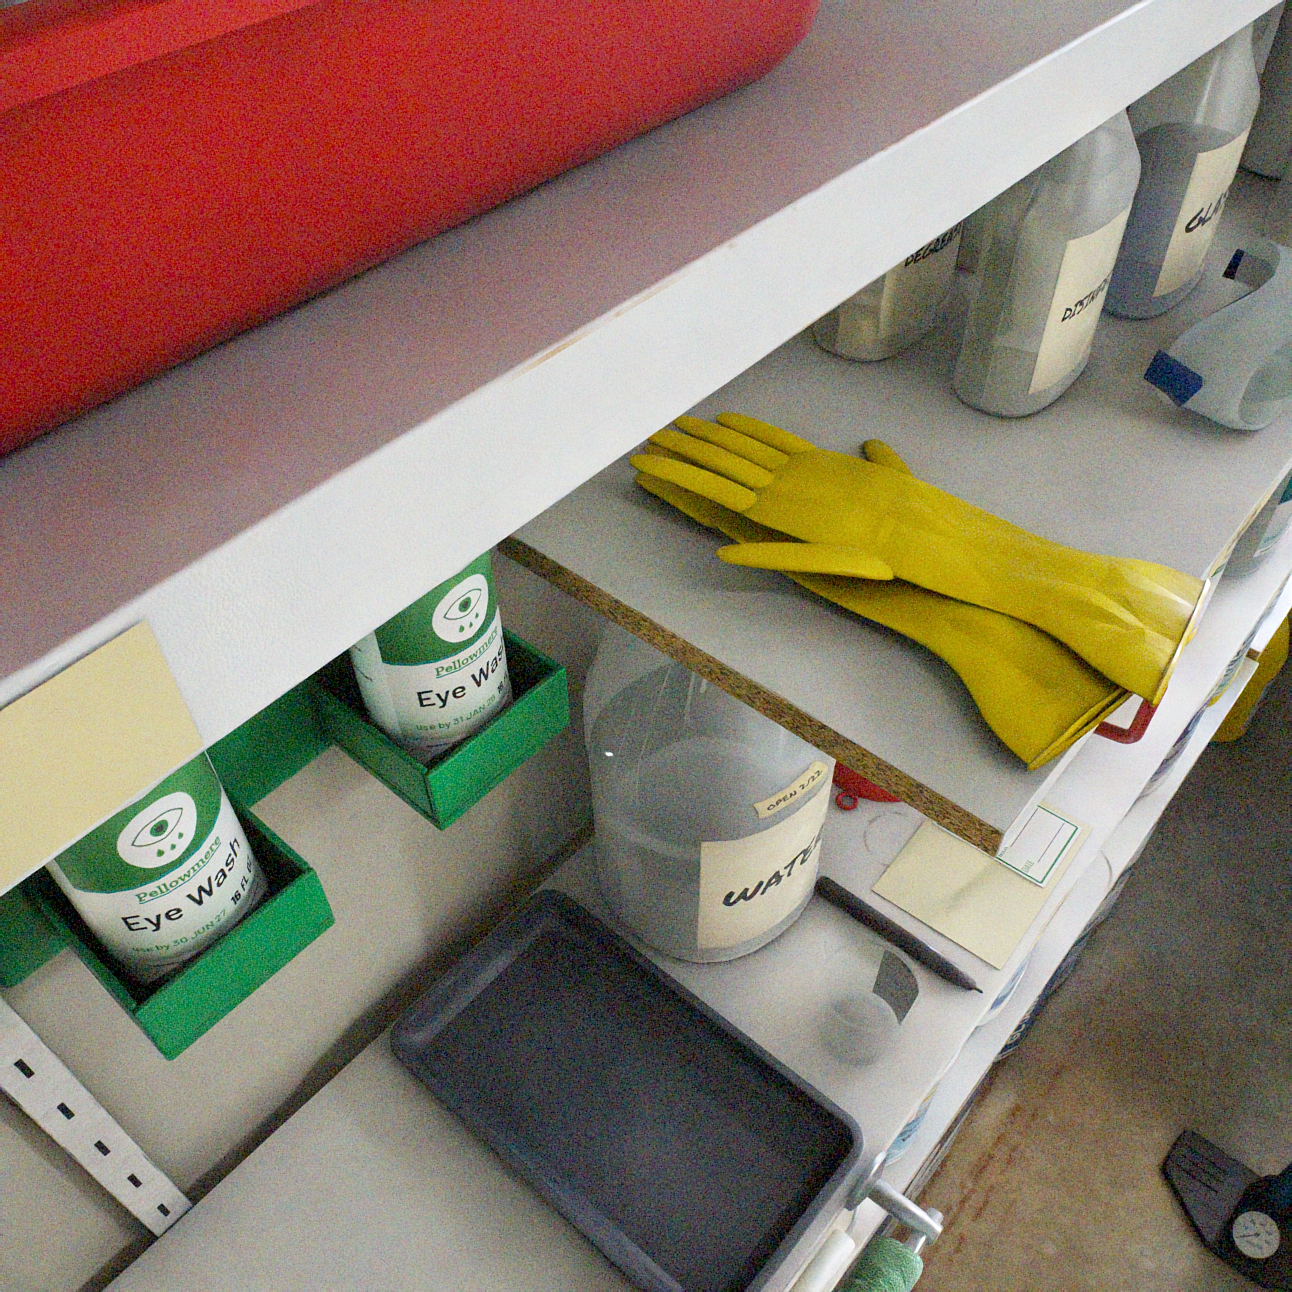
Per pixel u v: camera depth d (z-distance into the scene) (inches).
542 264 4.65
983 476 24.35
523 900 34.06
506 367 4.13
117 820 15.54
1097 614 20.22
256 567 3.62
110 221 3.42
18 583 3.39
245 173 3.69
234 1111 27.53
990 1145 58.86
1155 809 50.56
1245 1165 57.68
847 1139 27.32
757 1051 28.65
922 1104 36.55
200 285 3.84
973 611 20.56
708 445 23.38
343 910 27.05
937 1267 54.85
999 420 25.73
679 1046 29.52
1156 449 24.91
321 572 3.85
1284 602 58.70
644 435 4.94
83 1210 24.75
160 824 16.11
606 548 22.98
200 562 3.45
